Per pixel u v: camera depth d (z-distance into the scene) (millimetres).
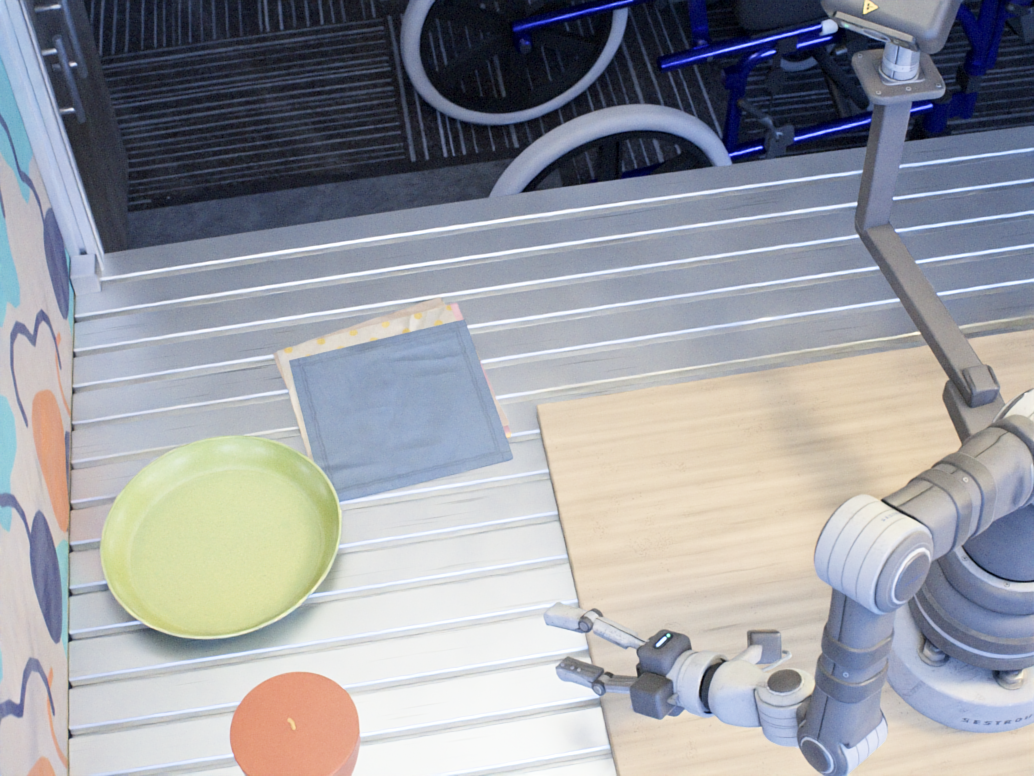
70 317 1489
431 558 1318
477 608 1285
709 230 1572
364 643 1280
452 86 2856
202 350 1474
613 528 1311
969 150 1627
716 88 2834
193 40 2970
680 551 1294
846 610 928
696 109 2798
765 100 2810
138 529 1336
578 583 1277
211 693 1239
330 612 1286
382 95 2845
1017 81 2834
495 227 1580
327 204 2660
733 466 1349
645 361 1451
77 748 1209
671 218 1571
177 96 2863
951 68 2860
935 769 1160
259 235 1571
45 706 1161
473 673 1260
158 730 1219
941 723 1183
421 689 1238
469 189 2674
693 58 2189
